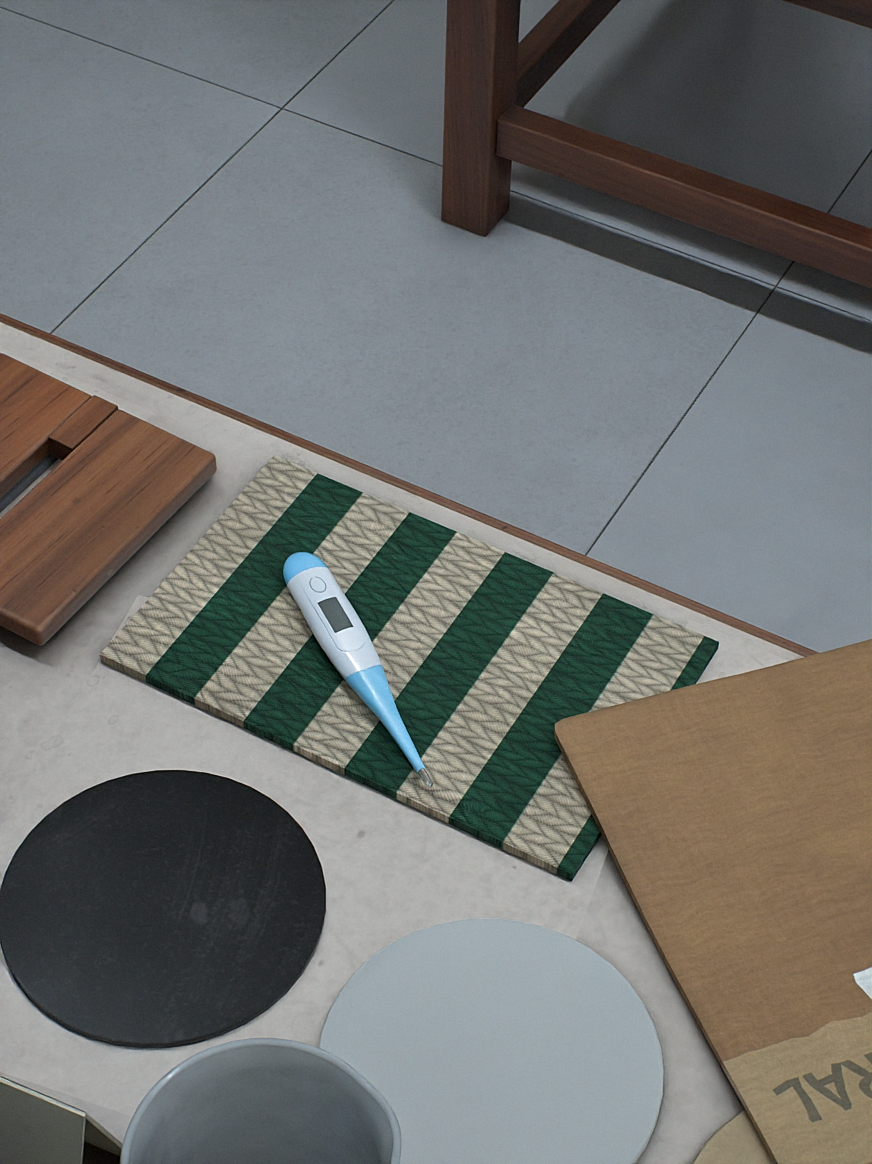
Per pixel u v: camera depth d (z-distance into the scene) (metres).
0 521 0.839
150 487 0.853
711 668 0.818
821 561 2.028
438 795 0.771
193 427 0.898
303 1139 0.633
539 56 2.303
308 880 0.748
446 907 0.745
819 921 0.740
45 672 0.811
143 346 2.207
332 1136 0.623
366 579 0.838
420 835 0.765
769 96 2.508
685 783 0.774
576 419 2.148
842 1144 0.682
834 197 2.387
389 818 0.770
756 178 2.407
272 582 0.836
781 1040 0.707
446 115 2.243
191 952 0.728
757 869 0.753
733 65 2.547
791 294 2.278
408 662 0.811
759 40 2.581
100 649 0.819
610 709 0.791
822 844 0.761
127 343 2.210
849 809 0.771
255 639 0.817
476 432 2.133
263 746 0.790
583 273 2.295
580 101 2.495
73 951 0.728
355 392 2.168
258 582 0.836
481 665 0.811
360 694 0.792
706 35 2.586
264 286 2.272
